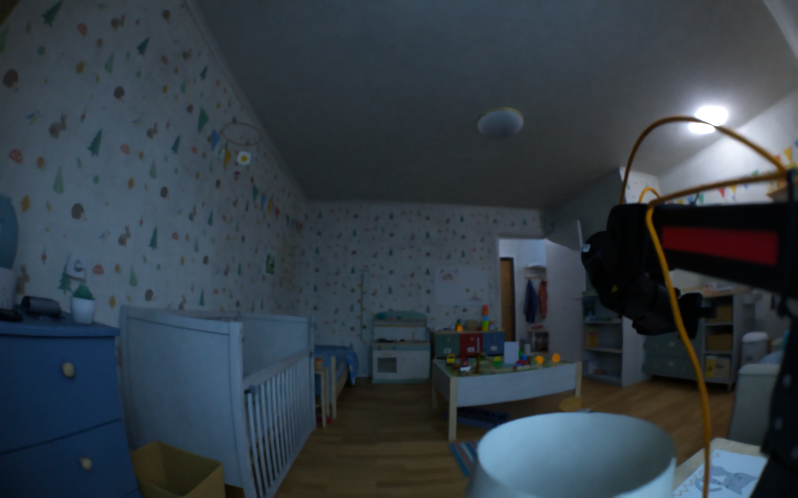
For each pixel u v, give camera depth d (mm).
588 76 1624
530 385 1902
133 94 811
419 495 1121
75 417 291
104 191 752
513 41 1457
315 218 4215
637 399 1921
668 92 1509
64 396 278
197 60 1233
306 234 4156
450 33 1451
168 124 1126
